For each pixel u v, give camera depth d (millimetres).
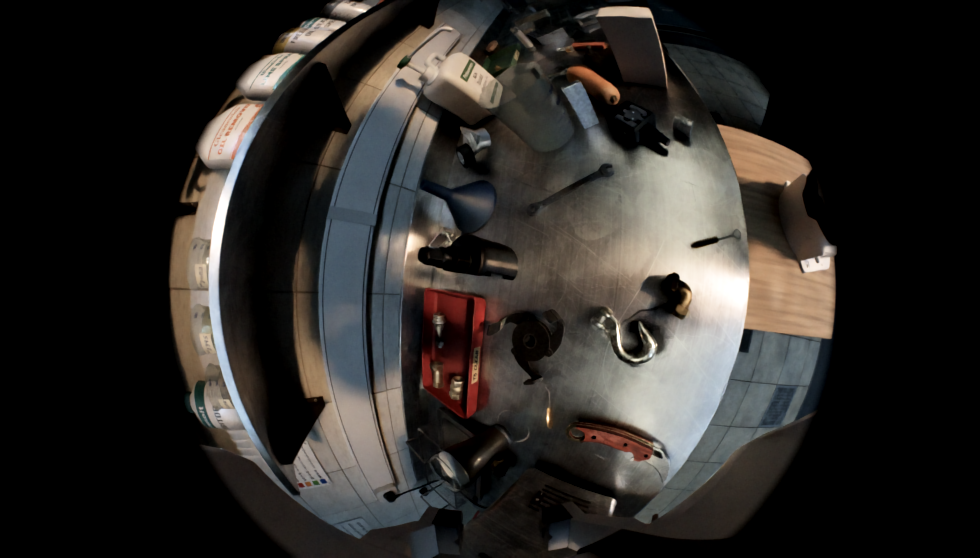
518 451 309
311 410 223
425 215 425
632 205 209
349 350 306
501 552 93
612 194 225
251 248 114
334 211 247
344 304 294
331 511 173
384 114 252
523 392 309
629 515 146
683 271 172
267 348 176
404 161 359
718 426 455
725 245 129
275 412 137
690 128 113
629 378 210
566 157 264
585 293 254
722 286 135
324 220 256
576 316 261
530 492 209
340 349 290
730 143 107
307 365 250
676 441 147
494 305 351
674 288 162
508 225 335
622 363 218
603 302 239
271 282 185
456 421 390
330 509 175
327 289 263
